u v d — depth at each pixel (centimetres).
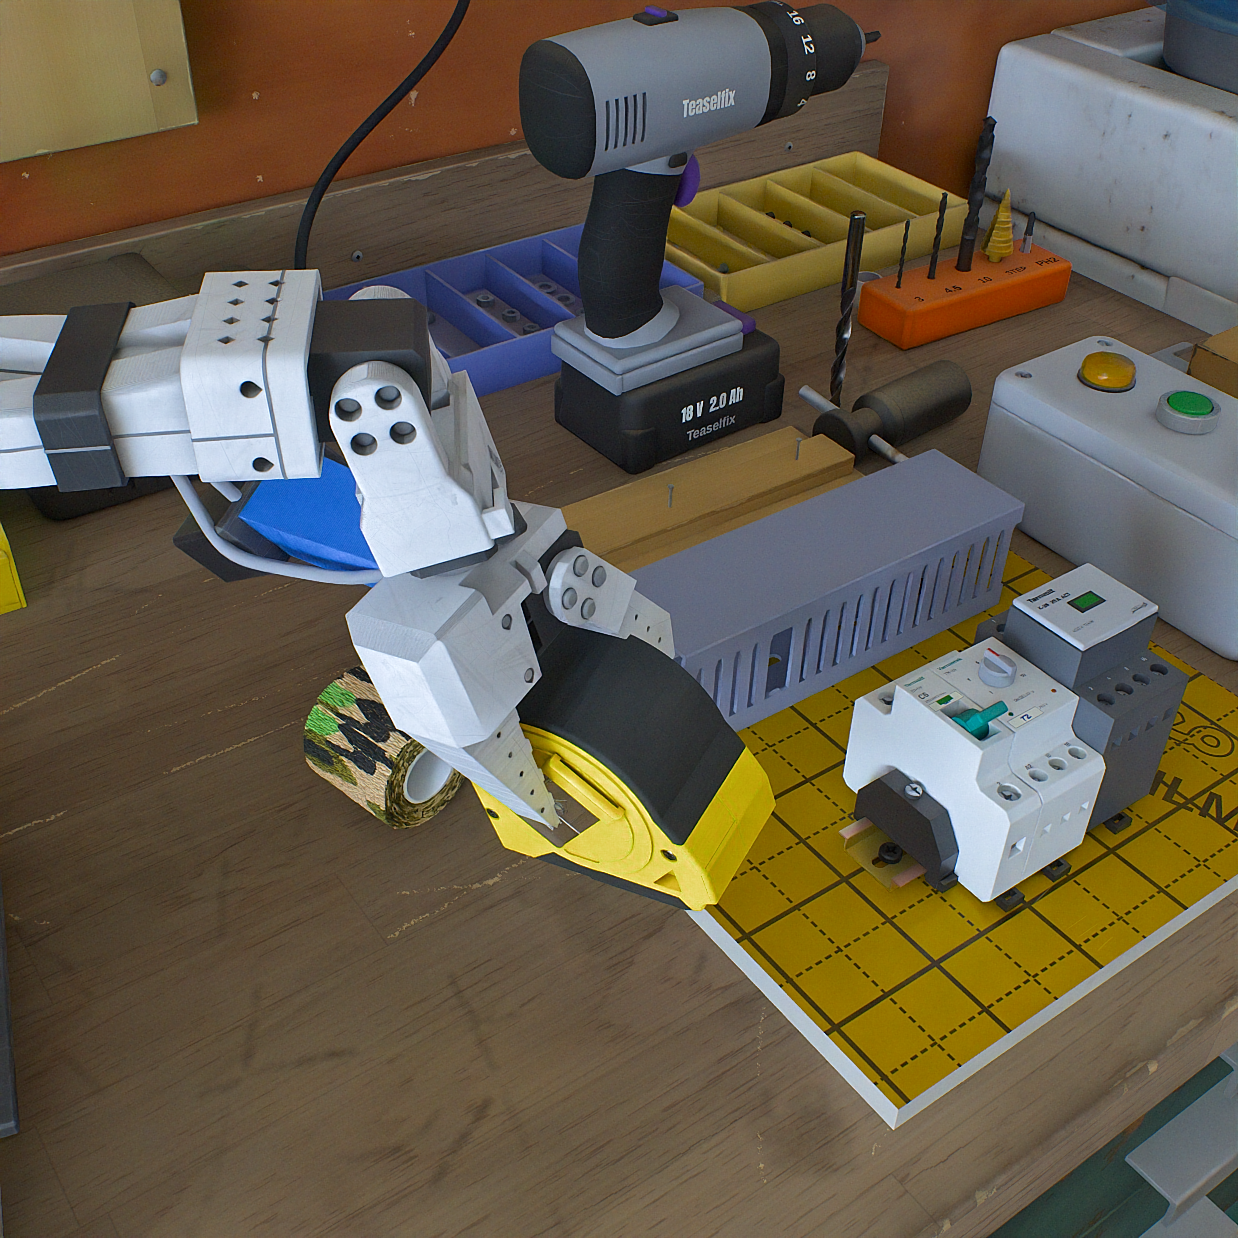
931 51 117.8
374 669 39.5
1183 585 70.4
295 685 67.3
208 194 88.1
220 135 86.6
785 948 54.3
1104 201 115.2
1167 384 75.3
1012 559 74.4
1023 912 55.9
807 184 112.7
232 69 85.0
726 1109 50.3
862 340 95.8
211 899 57.2
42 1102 49.9
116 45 77.6
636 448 81.0
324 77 88.6
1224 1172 78.0
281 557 42.1
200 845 59.4
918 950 54.4
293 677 67.8
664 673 45.1
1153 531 70.8
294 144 89.7
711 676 60.3
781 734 63.6
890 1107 49.4
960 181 128.3
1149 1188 84.9
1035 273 97.7
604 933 56.2
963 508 67.1
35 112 76.9
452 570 39.2
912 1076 50.1
